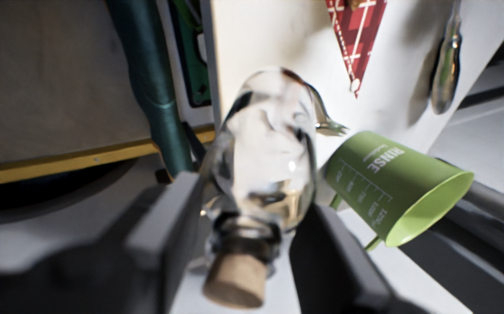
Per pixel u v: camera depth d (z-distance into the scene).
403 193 0.274
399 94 0.334
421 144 0.453
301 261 0.066
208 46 0.215
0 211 0.760
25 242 0.705
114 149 0.896
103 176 0.896
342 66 0.265
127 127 0.904
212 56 0.214
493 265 0.405
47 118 0.789
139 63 0.228
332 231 0.054
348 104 0.307
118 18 0.210
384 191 0.291
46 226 0.750
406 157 0.291
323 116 0.297
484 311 0.419
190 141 0.615
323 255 0.053
